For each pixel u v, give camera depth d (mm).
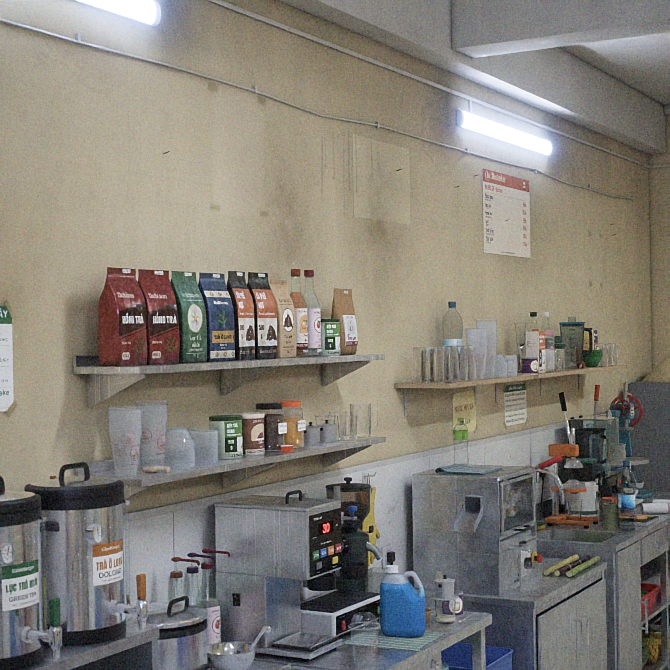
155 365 3487
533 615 4925
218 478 4101
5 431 3268
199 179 4031
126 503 3210
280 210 4455
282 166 4470
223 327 3868
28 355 3345
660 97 8199
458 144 5812
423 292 5465
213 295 3854
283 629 3976
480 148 6037
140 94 3774
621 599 5850
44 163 3409
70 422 3485
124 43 3712
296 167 4554
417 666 3974
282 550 3855
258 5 4348
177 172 3930
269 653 3882
